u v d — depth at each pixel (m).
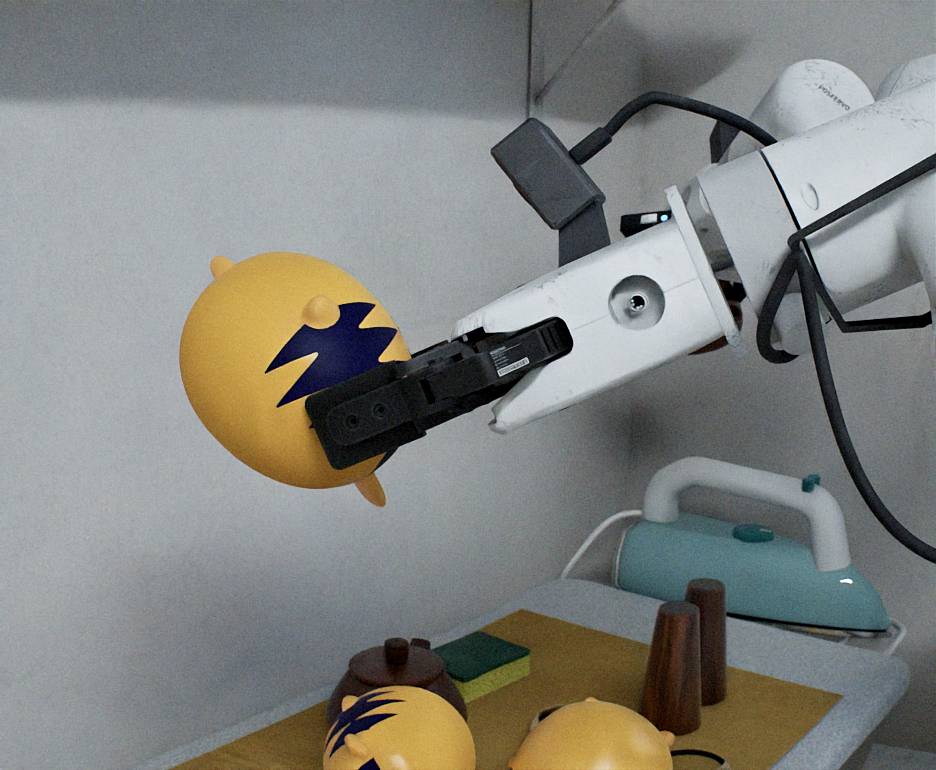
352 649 1.009
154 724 0.836
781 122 0.729
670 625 0.838
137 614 0.813
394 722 0.674
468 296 1.075
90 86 0.725
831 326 1.184
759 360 1.238
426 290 1.027
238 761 0.785
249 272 0.493
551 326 0.442
